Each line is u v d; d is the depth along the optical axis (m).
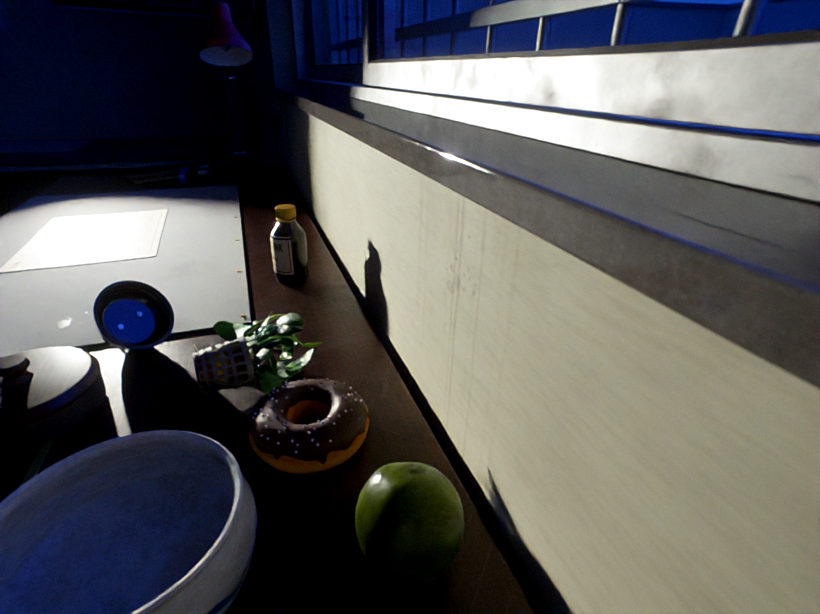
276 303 0.666
